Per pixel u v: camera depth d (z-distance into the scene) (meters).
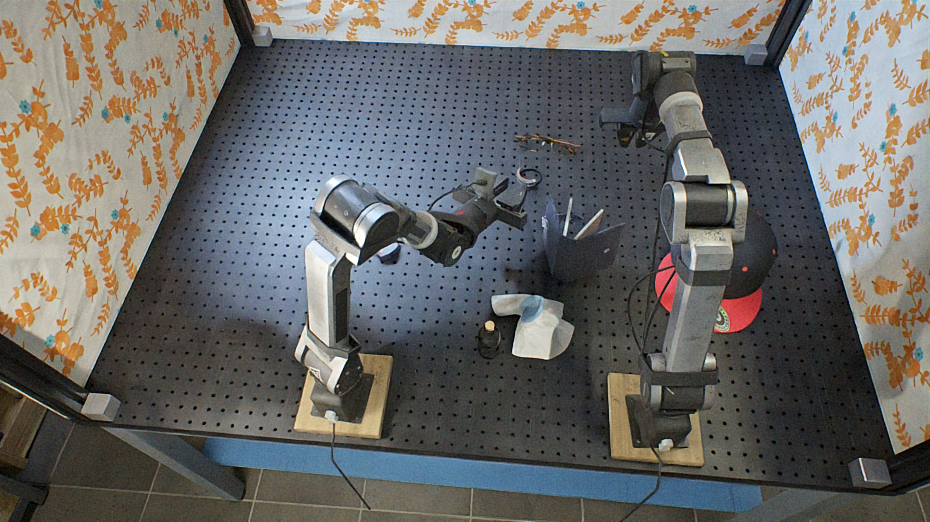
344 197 0.730
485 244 1.208
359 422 0.990
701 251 0.738
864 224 1.081
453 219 0.981
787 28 1.398
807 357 1.055
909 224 0.961
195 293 1.165
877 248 1.039
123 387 1.060
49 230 0.958
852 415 0.997
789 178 1.281
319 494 1.653
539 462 0.978
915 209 0.949
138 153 1.174
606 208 1.250
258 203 1.283
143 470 1.703
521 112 1.414
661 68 0.872
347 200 0.727
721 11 1.410
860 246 1.089
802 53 1.358
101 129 1.064
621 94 1.438
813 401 1.012
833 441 0.974
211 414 1.028
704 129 0.802
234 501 1.638
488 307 1.128
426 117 1.413
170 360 1.086
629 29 1.473
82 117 1.015
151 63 1.197
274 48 1.571
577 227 1.225
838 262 1.157
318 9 1.509
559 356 1.076
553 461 0.969
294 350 1.090
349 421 0.991
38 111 0.920
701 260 0.740
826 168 1.223
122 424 1.024
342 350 0.849
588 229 1.072
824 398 1.014
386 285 1.161
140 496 1.664
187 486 1.675
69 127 0.987
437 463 1.459
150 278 1.185
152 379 1.067
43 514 1.644
